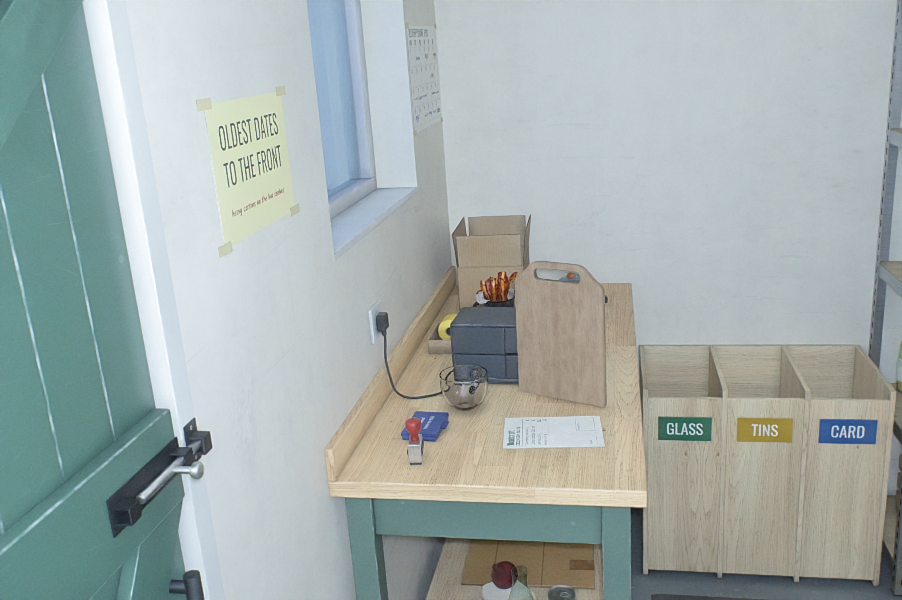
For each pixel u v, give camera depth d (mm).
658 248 2890
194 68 1183
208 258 1218
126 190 1041
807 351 2884
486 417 1933
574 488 1606
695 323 2944
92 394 985
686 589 2725
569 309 1917
